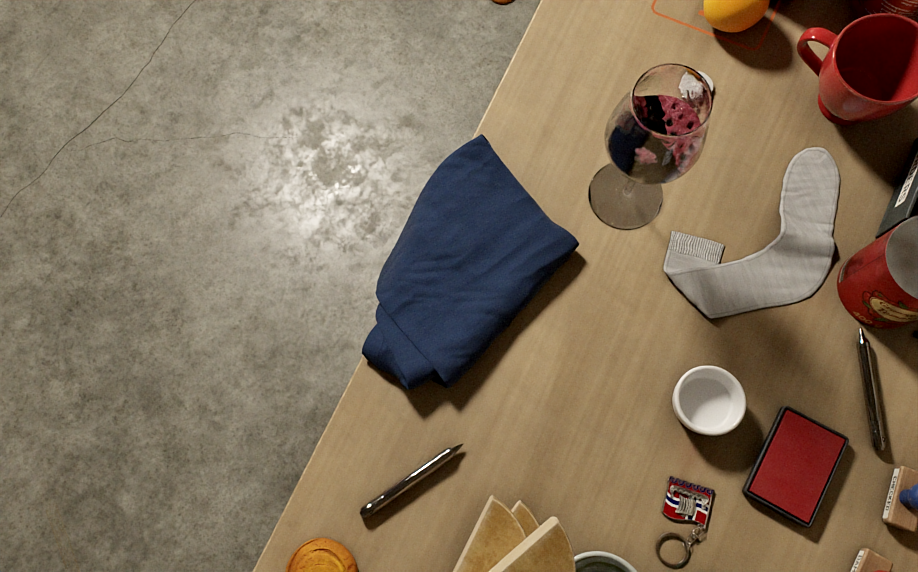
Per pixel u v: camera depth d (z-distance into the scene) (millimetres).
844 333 922
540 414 907
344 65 2013
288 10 2052
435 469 886
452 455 887
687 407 899
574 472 891
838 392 907
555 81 1003
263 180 1946
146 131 1981
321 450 903
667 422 902
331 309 1867
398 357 902
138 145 1973
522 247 929
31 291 1892
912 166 936
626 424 902
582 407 908
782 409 892
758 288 934
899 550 868
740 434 898
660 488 886
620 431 901
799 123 983
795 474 874
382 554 876
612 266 946
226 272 1894
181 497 1776
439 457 886
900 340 919
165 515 1768
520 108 996
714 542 872
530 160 979
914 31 911
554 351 923
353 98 1992
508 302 915
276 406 1817
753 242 949
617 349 923
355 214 1921
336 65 2014
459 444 894
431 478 893
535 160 979
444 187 960
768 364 915
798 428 885
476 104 1982
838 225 952
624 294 938
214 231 1918
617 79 1002
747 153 975
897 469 875
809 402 905
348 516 886
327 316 1863
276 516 1761
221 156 1963
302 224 1918
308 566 857
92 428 1815
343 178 1943
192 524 1762
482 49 2016
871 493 881
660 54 1008
